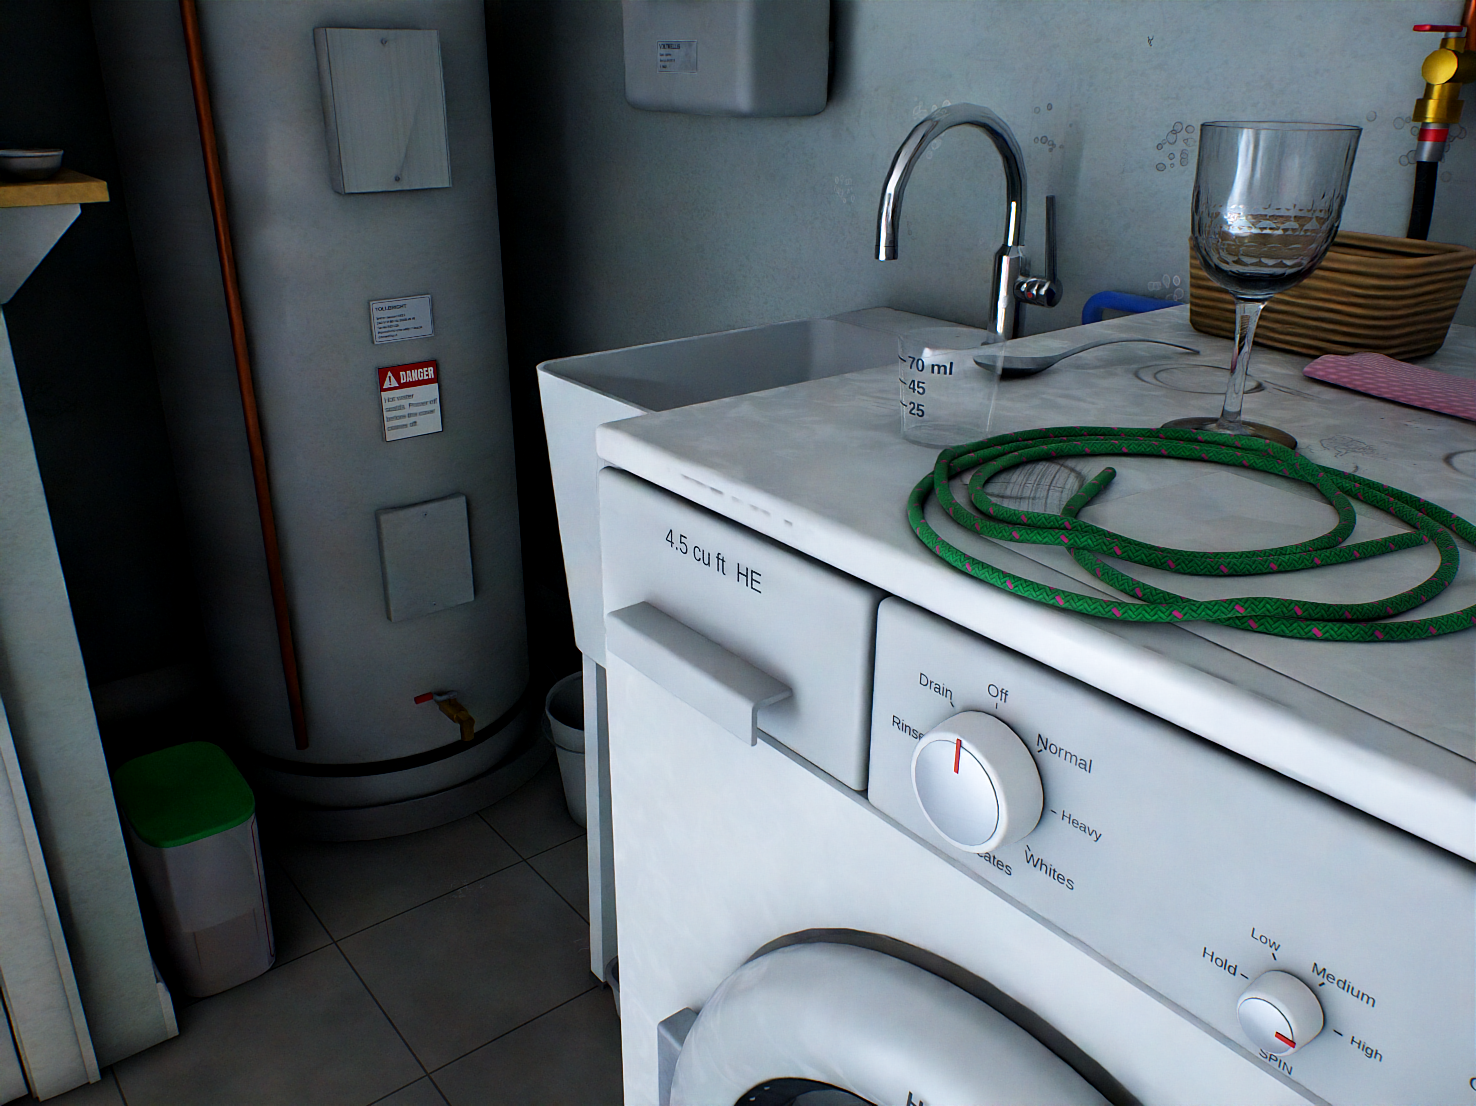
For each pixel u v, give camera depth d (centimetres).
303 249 163.0
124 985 148.4
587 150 210.9
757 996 61.4
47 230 123.1
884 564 52.2
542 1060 151.6
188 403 175.4
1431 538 52.6
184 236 163.8
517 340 247.6
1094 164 132.8
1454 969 36.2
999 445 63.2
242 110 155.6
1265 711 39.6
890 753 54.6
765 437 66.7
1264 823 40.1
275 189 159.6
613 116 202.3
